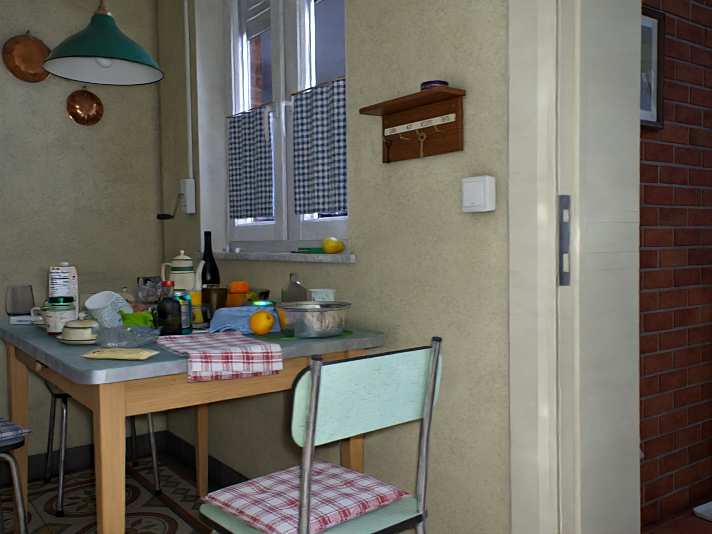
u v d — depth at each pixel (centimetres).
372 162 190.4
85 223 303.3
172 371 144.6
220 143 292.6
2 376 285.0
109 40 198.7
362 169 194.2
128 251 315.0
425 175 172.7
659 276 239.2
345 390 120.2
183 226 303.3
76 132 300.4
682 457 250.8
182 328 181.0
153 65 205.9
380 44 185.8
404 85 178.2
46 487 281.8
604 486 151.7
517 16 145.3
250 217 271.2
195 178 290.7
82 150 302.0
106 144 308.2
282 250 258.7
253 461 255.1
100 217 307.2
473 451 162.2
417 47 173.7
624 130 153.6
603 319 150.4
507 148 150.7
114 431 143.5
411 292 178.6
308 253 220.5
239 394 162.7
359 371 121.5
